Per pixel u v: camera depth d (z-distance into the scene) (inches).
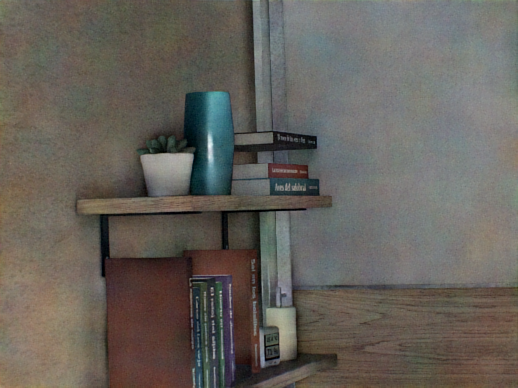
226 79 103.51
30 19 75.02
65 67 78.83
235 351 91.30
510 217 101.46
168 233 92.09
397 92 105.08
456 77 103.20
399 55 105.03
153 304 78.38
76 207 79.54
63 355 77.22
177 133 94.19
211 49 100.81
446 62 103.52
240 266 91.03
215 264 92.30
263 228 107.38
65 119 78.63
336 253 107.00
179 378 77.68
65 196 78.29
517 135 101.28
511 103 101.47
